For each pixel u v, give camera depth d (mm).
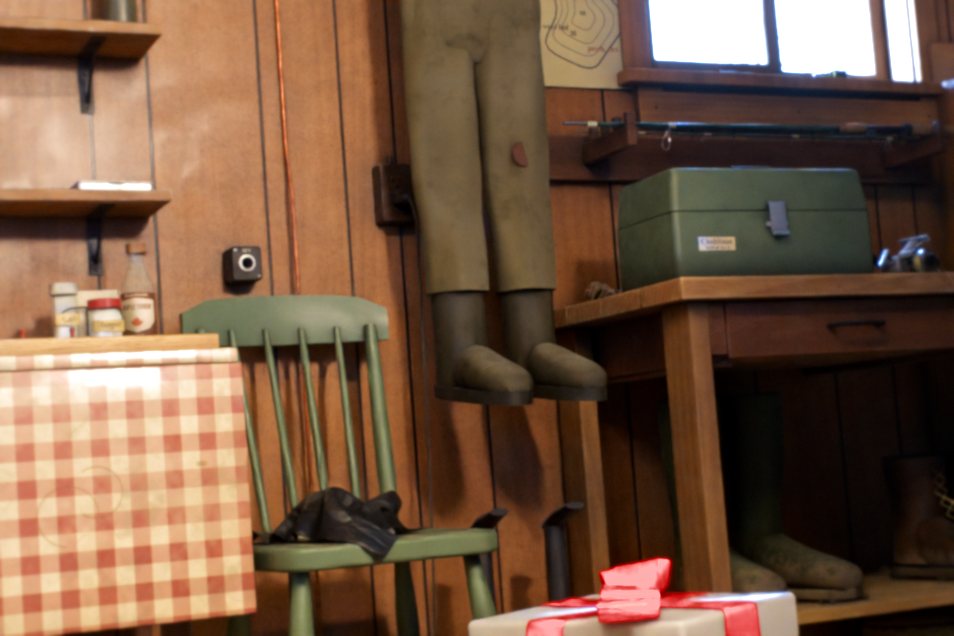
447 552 2271
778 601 2102
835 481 3226
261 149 2786
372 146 2877
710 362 2544
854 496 3241
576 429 2897
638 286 2672
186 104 2738
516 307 2734
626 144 2877
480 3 2769
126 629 2490
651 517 3034
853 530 3230
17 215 2579
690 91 3186
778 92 3267
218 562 2201
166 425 2192
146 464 2174
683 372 2557
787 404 3197
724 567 2511
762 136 3088
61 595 2106
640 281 2665
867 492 3256
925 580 2966
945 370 3281
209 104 2756
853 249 2689
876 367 3036
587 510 2868
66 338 2189
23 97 2621
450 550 2273
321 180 2827
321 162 2831
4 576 2078
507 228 2752
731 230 2598
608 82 3099
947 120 3392
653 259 2621
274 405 2623
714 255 2580
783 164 3233
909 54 3442
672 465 2817
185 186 2720
